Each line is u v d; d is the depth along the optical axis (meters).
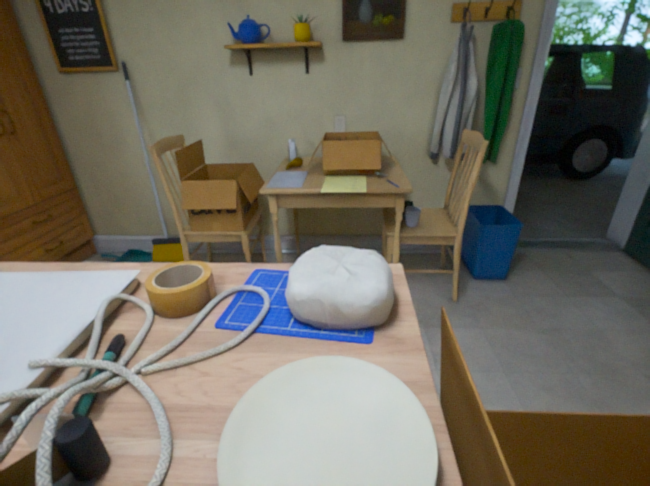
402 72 2.130
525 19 1.976
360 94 2.198
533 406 1.417
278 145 2.368
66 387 0.363
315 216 2.586
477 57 2.072
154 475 0.319
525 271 2.364
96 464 0.320
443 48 2.061
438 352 1.704
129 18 2.083
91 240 2.724
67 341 0.459
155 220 2.675
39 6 2.058
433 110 2.216
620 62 3.751
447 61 2.090
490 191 2.428
